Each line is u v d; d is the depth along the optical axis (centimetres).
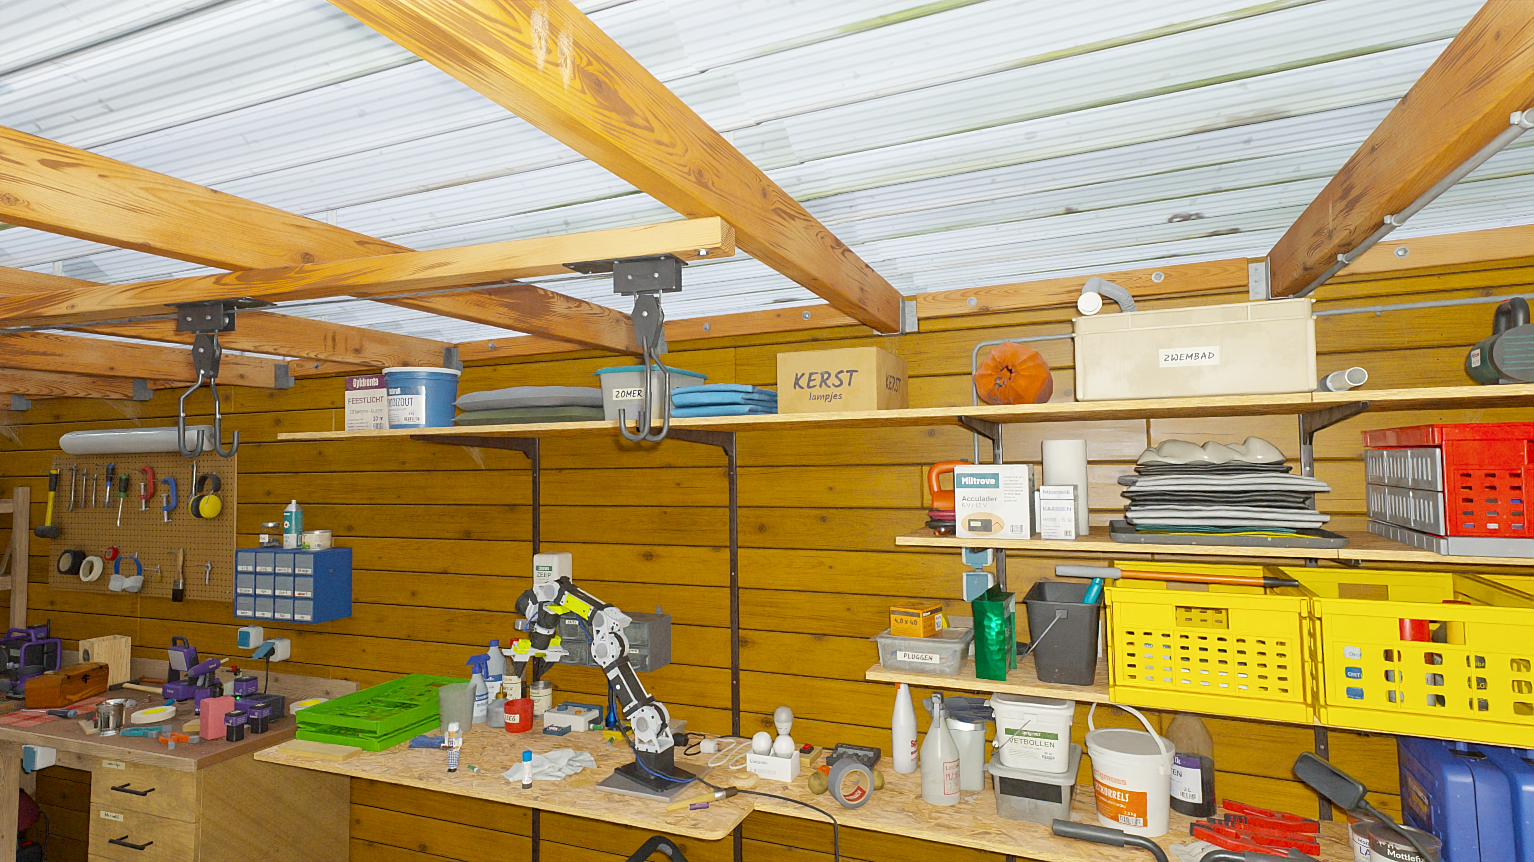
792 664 256.2
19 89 116.5
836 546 251.5
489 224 177.4
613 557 283.2
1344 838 191.0
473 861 303.0
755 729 260.5
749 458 263.9
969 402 236.9
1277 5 94.1
